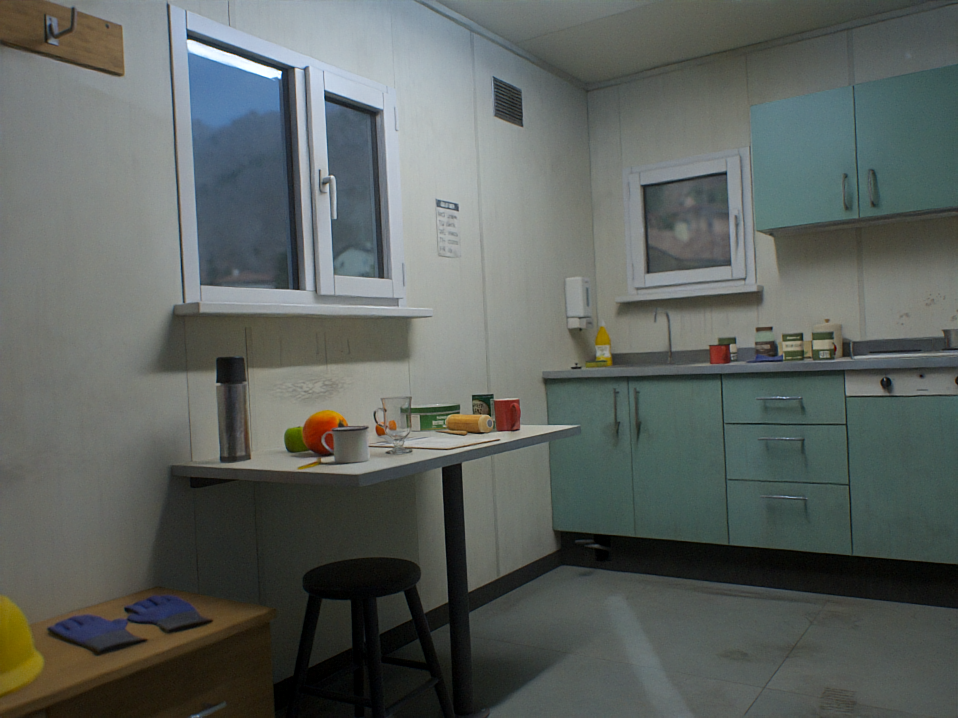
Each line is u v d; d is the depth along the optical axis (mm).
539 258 3716
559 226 3887
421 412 2669
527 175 3653
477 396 2638
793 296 3669
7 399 1764
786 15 3394
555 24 3368
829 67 3555
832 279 3578
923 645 2593
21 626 1487
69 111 1902
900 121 3155
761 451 3202
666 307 3993
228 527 2234
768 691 2311
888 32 3426
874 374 2973
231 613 1787
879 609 2953
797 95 3630
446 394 3088
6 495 1755
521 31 3424
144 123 2064
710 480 3316
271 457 2146
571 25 3387
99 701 1488
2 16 1773
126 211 2014
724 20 3415
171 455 2094
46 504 1825
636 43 3624
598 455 3584
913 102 3128
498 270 3424
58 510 1847
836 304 3573
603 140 4142
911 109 3133
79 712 1457
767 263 3726
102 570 1929
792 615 2935
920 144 3120
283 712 2332
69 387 1879
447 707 2116
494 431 2556
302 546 2456
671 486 3407
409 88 2968
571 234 3987
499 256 3434
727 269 3797
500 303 3428
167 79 2125
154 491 2050
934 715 2116
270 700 1817
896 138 3164
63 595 1850
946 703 2181
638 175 4017
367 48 2783
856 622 2831
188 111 2166
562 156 3938
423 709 2305
